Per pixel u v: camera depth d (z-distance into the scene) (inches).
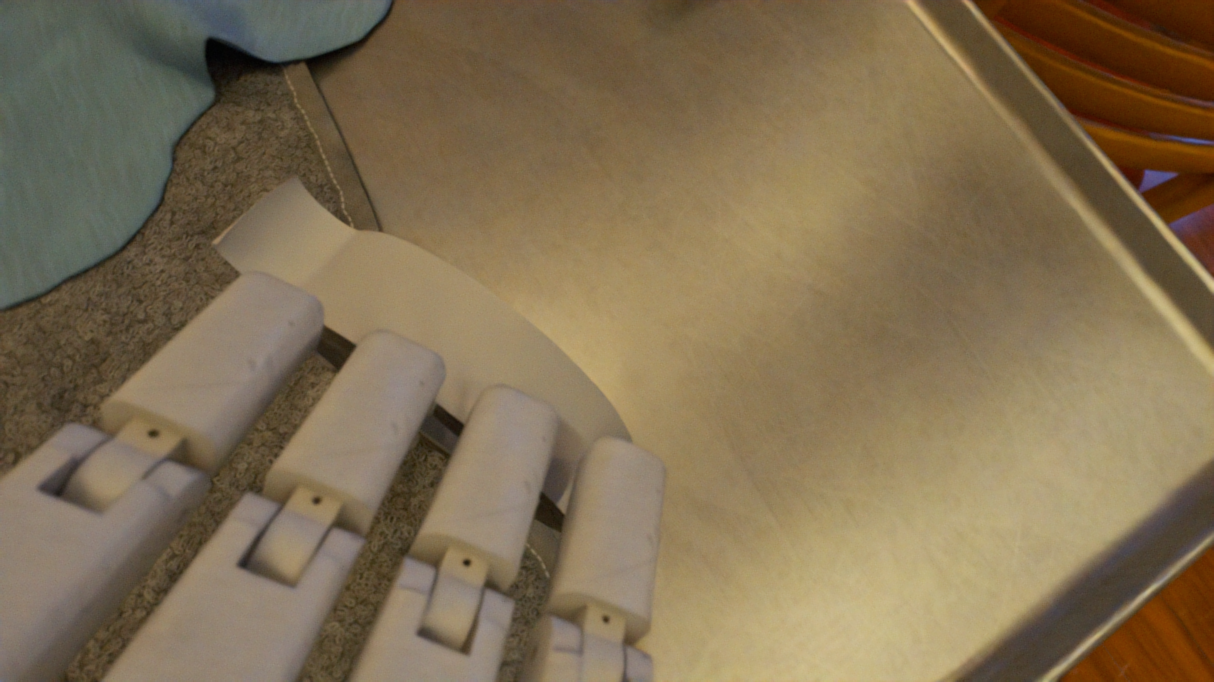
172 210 8.40
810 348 9.22
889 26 11.71
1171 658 42.31
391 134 9.45
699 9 11.19
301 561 2.79
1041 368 9.66
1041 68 24.02
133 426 2.89
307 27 9.61
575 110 10.07
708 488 8.31
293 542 2.81
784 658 7.73
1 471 7.08
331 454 3.12
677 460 8.38
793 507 8.38
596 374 8.62
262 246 5.49
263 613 2.48
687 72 10.66
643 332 8.93
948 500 8.72
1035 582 8.50
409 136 9.48
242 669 2.31
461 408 4.57
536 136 9.80
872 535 8.40
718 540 8.10
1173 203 30.18
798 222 9.94
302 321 3.60
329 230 5.77
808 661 7.76
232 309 3.42
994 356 9.61
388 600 2.82
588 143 9.89
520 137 9.75
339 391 3.39
